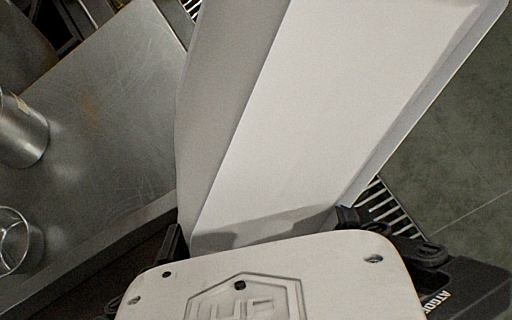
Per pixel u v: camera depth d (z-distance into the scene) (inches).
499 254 43.77
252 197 7.48
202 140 7.44
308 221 8.02
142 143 21.22
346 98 6.09
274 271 5.73
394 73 5.84
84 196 22.08
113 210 21.39
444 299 5.53
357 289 4.96
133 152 21.35
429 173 46.82
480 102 45.85
